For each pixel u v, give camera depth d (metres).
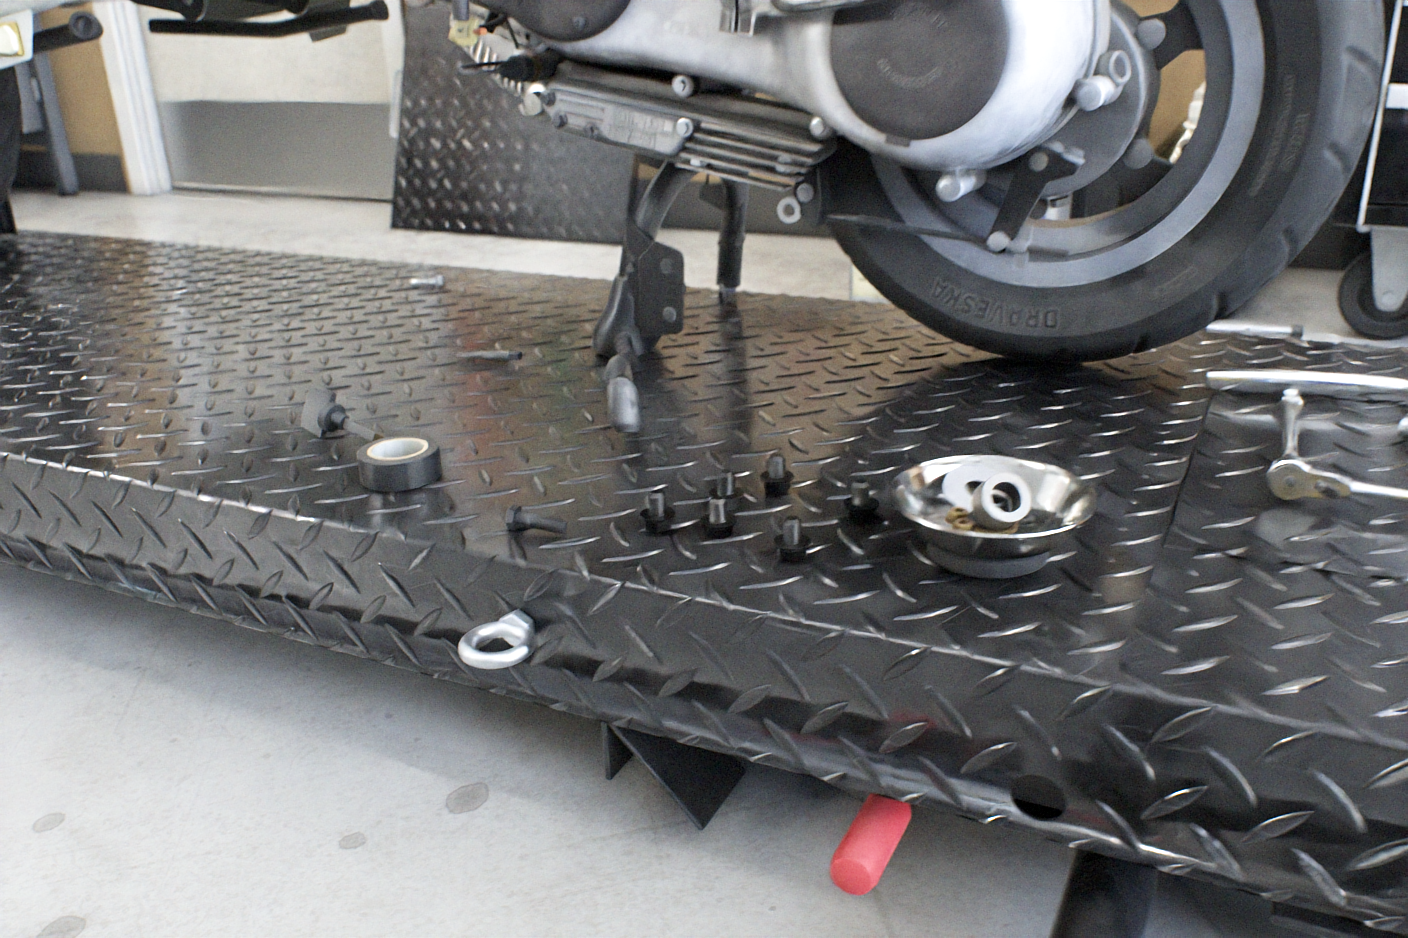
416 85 2.566
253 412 0.917
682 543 0.678
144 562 0.822
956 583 0.627
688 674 0.639
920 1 0.703
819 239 2.380
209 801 0.781
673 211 2.516
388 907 0.686
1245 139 0.815
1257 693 0.524
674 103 0.911
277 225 2.711
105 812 0.774
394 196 2.608
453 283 1.291
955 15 0.698
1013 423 0.844
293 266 1.401
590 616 0.657
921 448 0.806
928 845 0.720
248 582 0.779
